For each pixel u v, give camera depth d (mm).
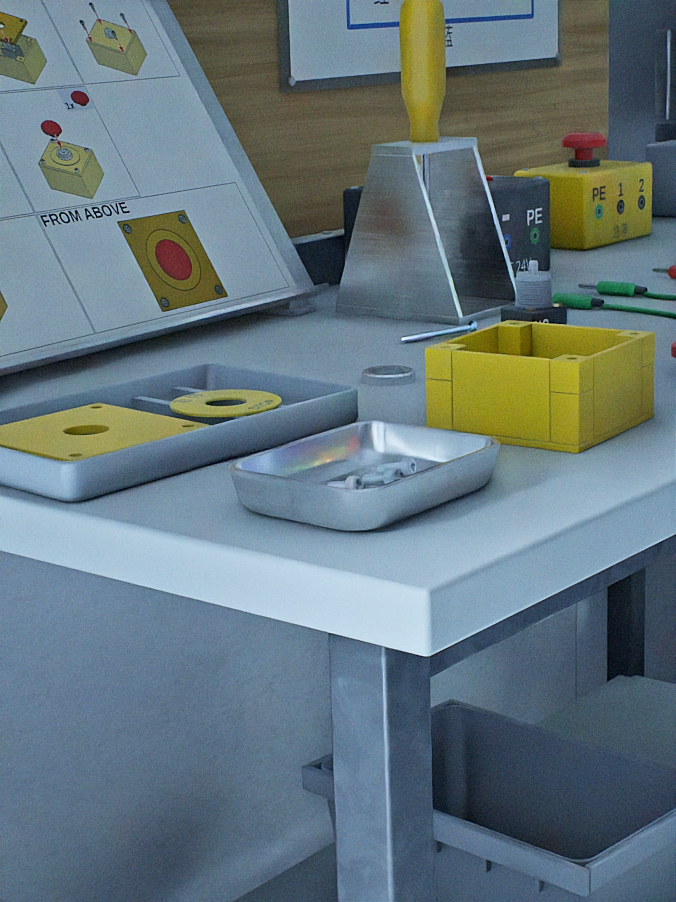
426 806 801
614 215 1592
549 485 844
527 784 1639
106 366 1147
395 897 792
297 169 1586
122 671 1586
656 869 1461
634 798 1559
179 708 1650
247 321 1287
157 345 1210
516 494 831
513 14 1799
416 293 1260
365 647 768
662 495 839
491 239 1299
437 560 739
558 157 1905
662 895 1479
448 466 803
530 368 902
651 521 834
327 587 735
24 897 1530
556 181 1566
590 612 2204
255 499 802
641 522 827
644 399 954
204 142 1318
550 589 773
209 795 1698
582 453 898
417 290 1259
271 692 1749
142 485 867
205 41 1477
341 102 1620
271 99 1548
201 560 778
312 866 1643
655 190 1764
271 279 1304
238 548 765
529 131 1857
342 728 787
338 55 1601
